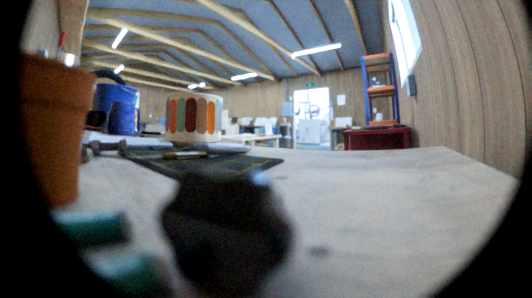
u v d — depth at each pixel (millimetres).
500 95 161
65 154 60
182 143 398
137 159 205
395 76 2023
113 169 147
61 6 446
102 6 2014
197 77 7738
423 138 747
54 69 54
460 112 328
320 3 3555
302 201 126
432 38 493
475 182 86
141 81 6403
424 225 64
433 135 574
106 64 4135
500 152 150
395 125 1121
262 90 6972
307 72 6048
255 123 6717
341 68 5318
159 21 3465
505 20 123
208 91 8701
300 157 317
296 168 236
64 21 554
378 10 3048
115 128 450
